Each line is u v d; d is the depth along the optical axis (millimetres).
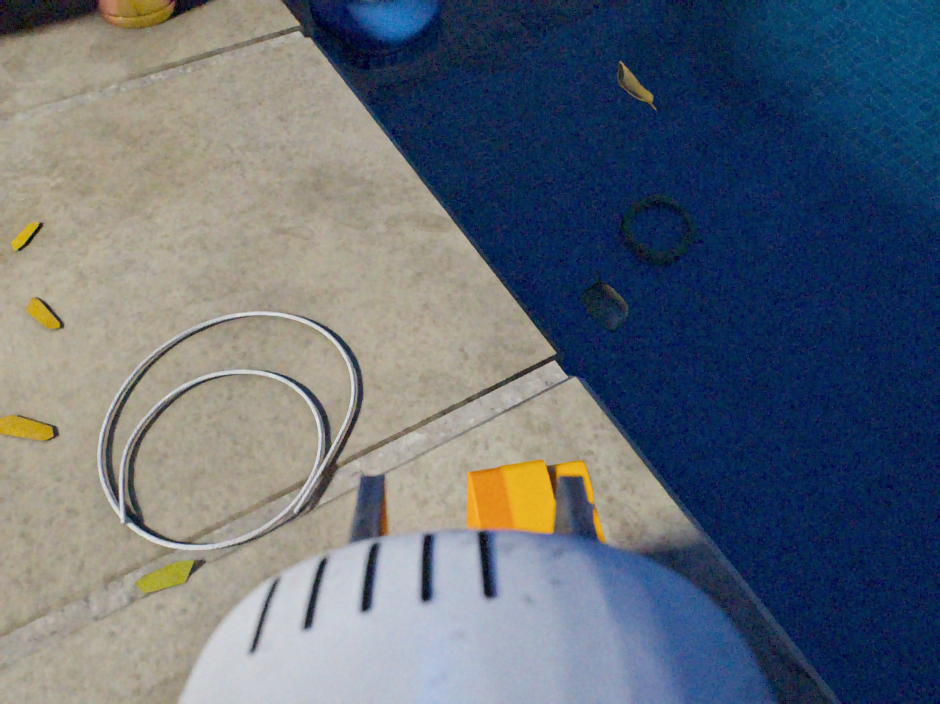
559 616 72
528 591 74
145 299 513
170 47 686
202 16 717
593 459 443
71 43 687
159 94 647
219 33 701
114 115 629
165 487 431
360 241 547
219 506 424
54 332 495
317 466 435
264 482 433
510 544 81
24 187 576
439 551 80
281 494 431
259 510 426
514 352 490
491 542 82
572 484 113
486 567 77
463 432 456
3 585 397
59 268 528
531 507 240
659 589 81
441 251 543
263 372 473
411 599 73
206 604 391
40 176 584
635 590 78
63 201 568
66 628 387
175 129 619
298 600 78
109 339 492
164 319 503
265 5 730
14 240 540
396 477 435
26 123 621
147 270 528
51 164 592
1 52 677
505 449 447
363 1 878
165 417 458
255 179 585
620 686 66
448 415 465
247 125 624
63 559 405
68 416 458
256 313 501
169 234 549
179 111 633
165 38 695
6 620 386
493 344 494
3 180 580
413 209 568
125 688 367
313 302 513
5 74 658
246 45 695
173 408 462
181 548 405
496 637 69
